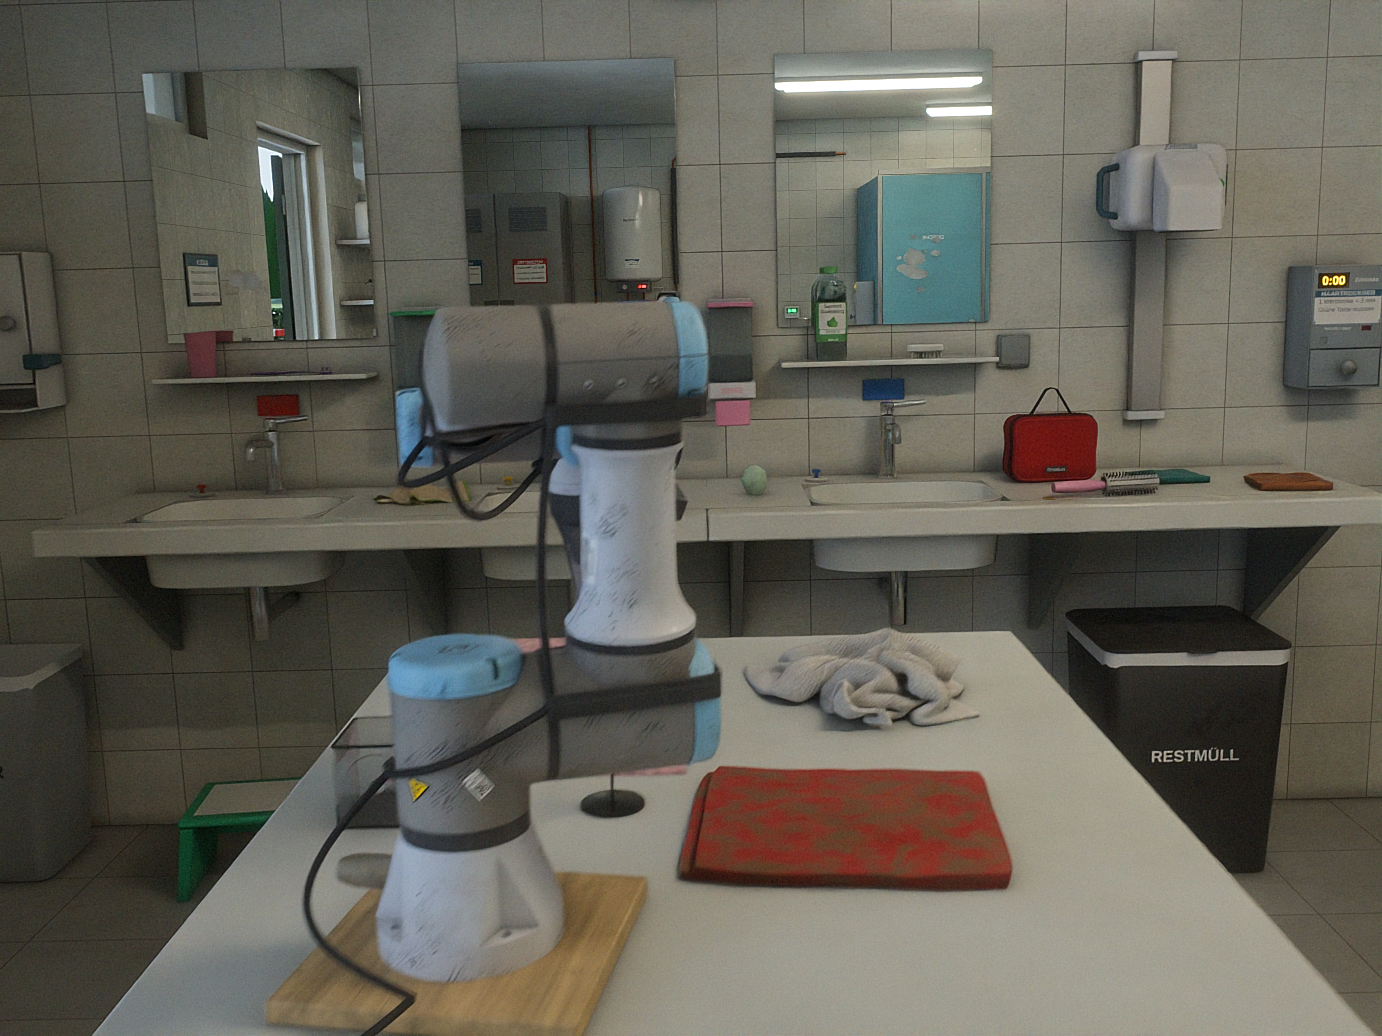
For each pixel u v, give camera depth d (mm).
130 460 3143
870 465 3131
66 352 3099
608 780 1220
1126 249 3038
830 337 2991
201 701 3246
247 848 1091
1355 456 3118
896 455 3126
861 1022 809
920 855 1012
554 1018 793
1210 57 2963
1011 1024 802
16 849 2973
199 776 3280
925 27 2957
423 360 811
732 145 3005
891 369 3091
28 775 2936
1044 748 1272
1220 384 3091
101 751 3271
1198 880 986
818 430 3117
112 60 2983
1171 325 3068
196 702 3247
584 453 838
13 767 2930
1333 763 3251
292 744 3264
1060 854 1037
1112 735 2809
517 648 869
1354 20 2947
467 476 3143
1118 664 2768
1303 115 2983
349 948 885
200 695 3244
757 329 3077
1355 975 2444
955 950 893
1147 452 3120
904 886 983
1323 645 3199
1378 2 2940
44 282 3023
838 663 1428
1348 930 2611
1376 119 2984
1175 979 848
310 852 1079
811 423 3114
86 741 3174
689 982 861
